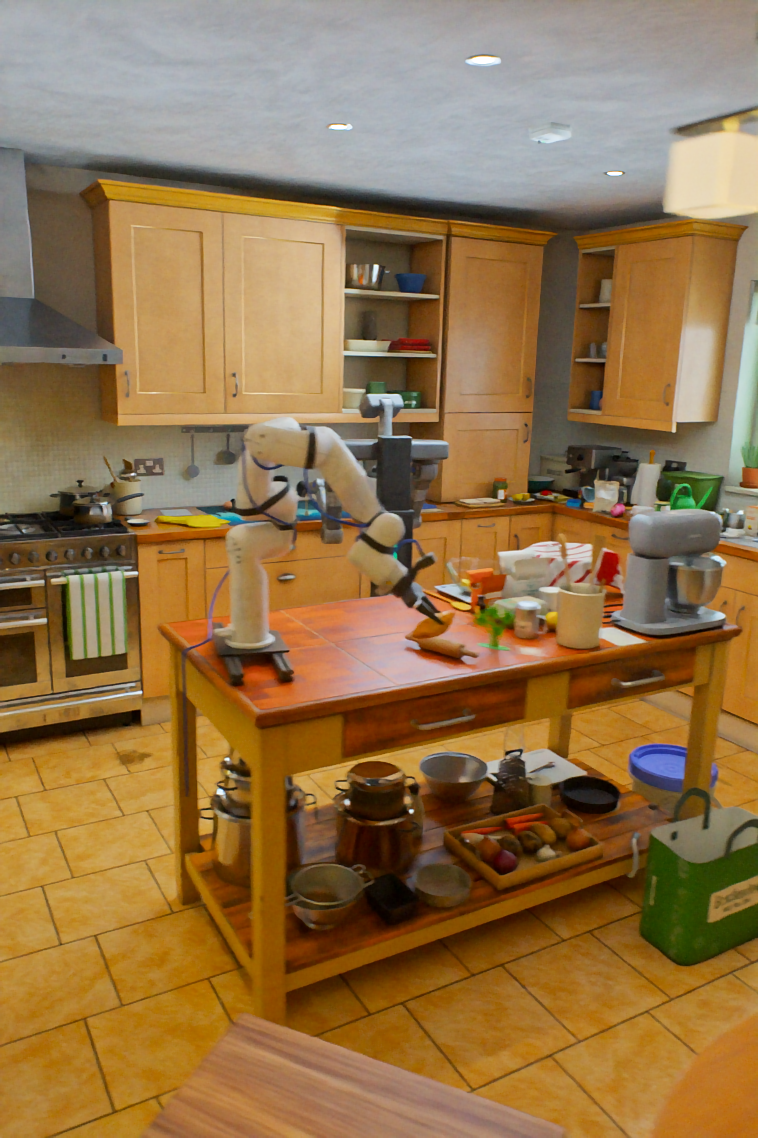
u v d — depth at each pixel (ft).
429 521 14.910
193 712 8.610
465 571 15.510
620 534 14.788
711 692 9.025
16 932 8.537
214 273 13.115
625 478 16.170
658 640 8.396
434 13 6.769
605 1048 7.290
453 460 15.830
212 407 13.536
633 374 15.395
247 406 13.807
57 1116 6.499
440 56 7.722
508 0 6.488
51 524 12.794
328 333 14.211
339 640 8.132
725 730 13.417
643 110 9.186
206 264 13.029
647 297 14.963
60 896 9.119
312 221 13.706
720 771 12.353
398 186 13.578
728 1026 7.570
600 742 13.194
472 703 7.501
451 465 15.832
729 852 8.204
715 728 9.185
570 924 8.889
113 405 13.036
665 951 8.418
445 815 9.642
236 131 10.506
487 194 14.030
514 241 15.448
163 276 12.788
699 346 14.630
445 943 8.549
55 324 12.029
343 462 6.789
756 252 14.284
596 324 16.731
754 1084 3.880
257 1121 4.518
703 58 7.593
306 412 14.318
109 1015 7.502
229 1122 4.508
